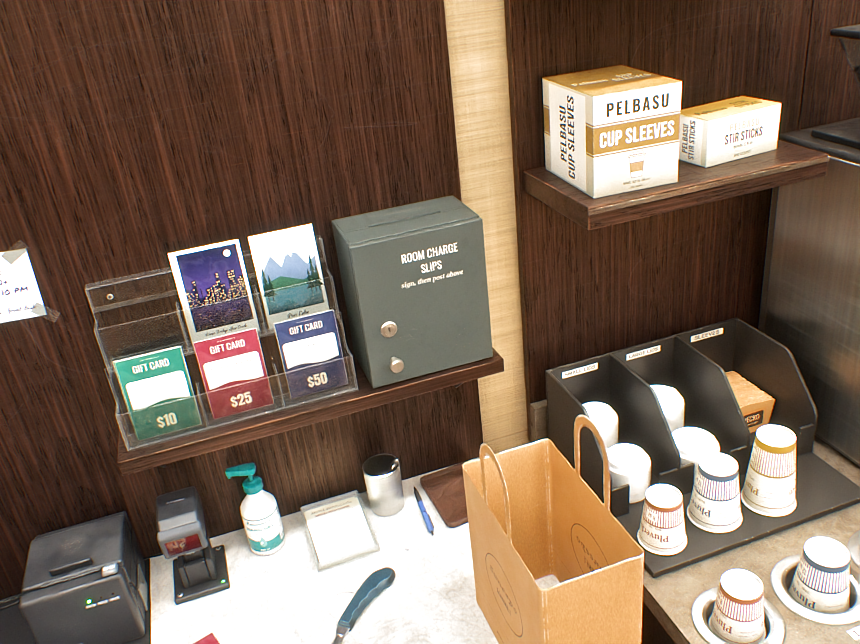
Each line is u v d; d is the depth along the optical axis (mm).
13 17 989
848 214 1275
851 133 1304
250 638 1202
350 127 1190
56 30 1011
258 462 1380
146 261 1171
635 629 968
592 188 1145
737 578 1123
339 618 1220
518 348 1485
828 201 1310
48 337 1168
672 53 1313
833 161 1279
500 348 1471
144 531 1360
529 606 943
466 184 1309
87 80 1046
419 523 1395
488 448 950
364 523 1386
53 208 1097
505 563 1002
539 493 1175
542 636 921
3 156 1050
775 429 1304
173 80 1081
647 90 1099
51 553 1214
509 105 1277
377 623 1203
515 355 1490
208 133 1125
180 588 1295
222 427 1192
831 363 1393
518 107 1260
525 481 1155
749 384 1543
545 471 1161
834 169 1281
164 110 1093
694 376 1486
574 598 907
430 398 1448
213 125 1123
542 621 908
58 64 1027
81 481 1282
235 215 1187
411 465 1497
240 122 1134
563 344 1490
